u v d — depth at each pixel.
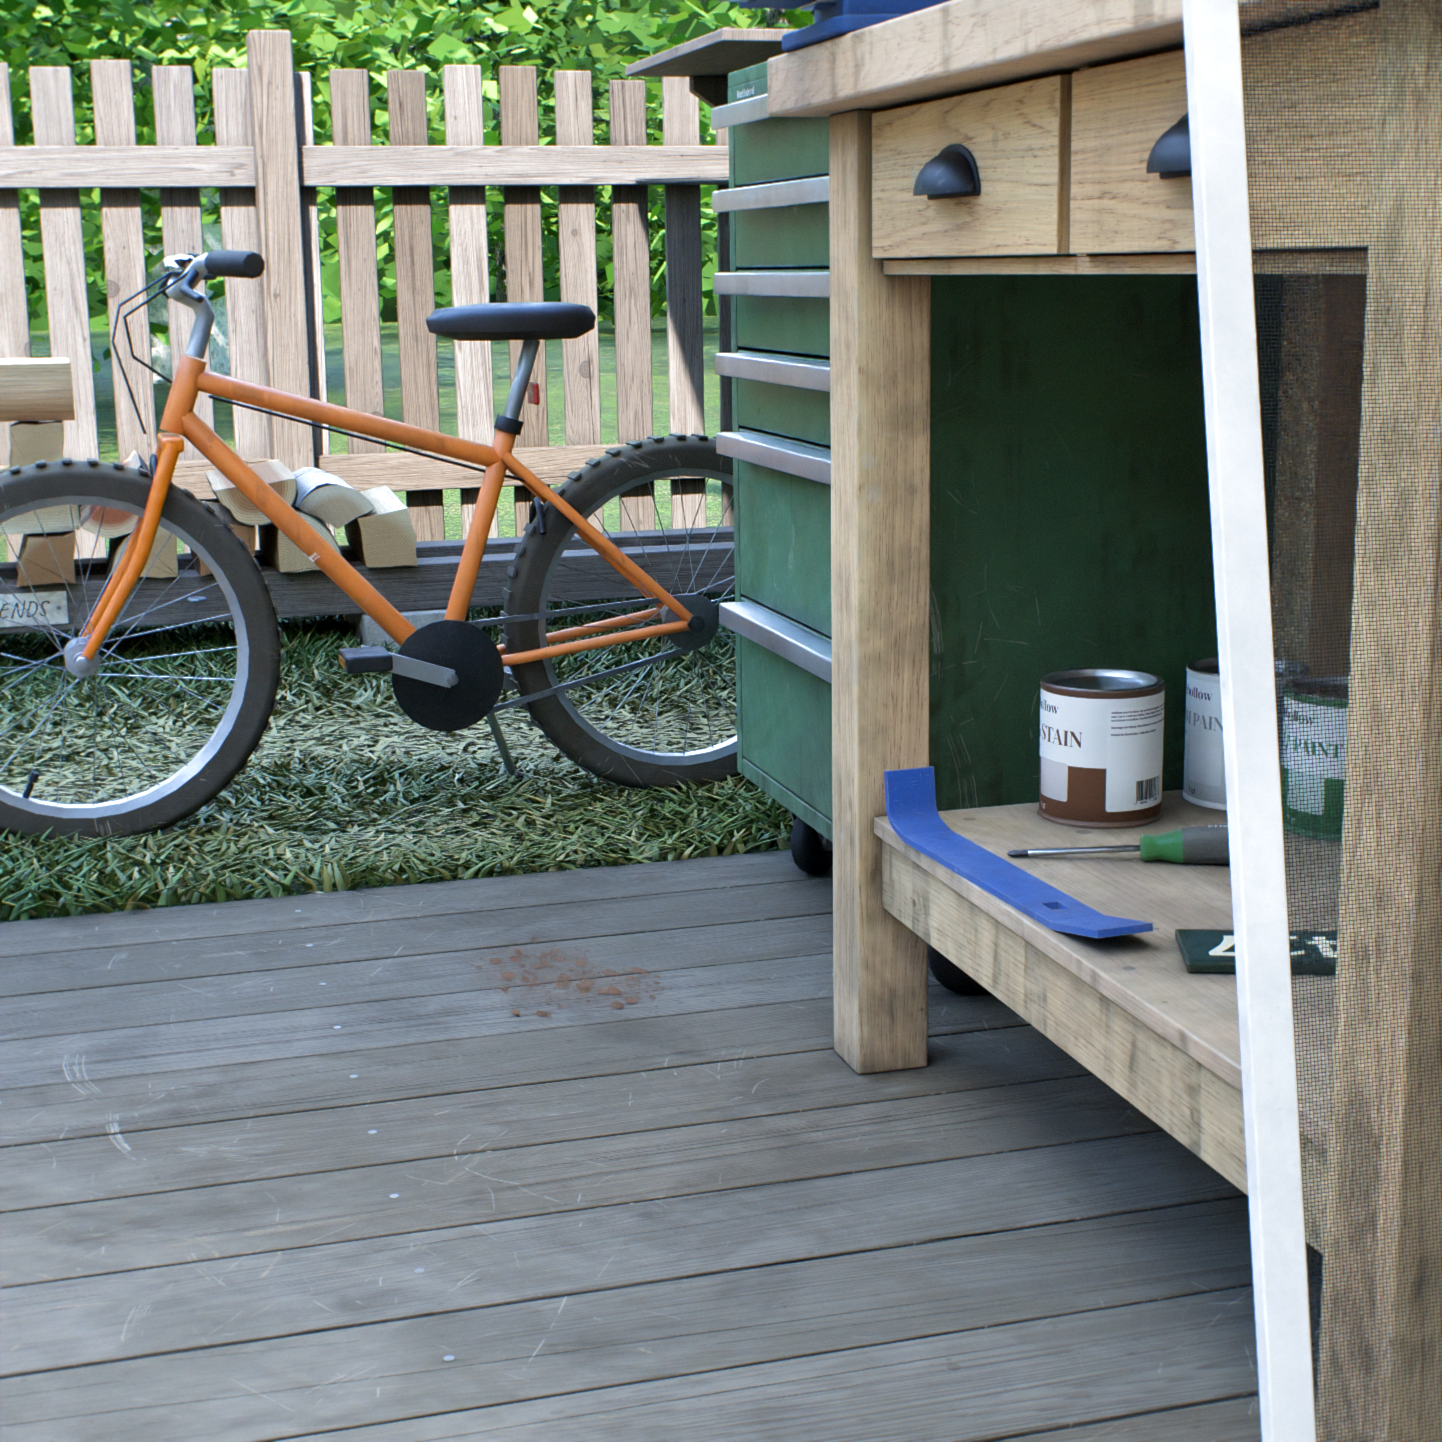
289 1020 2.168
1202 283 0.935
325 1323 1.541
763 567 2.489
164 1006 2.216
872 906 1.965
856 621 1.908
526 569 2.937
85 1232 1.695
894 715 1.934
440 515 4.954
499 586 4.170
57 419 3.881
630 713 3.796
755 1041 2.087
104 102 4.584
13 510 2.724
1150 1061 1.464
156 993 2.257
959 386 2.024
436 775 3.141
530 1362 1.483
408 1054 2.068
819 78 1.762
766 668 2.506
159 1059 2.066
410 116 4.764
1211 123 0.929
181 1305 1.571
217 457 2.789
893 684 1.928
